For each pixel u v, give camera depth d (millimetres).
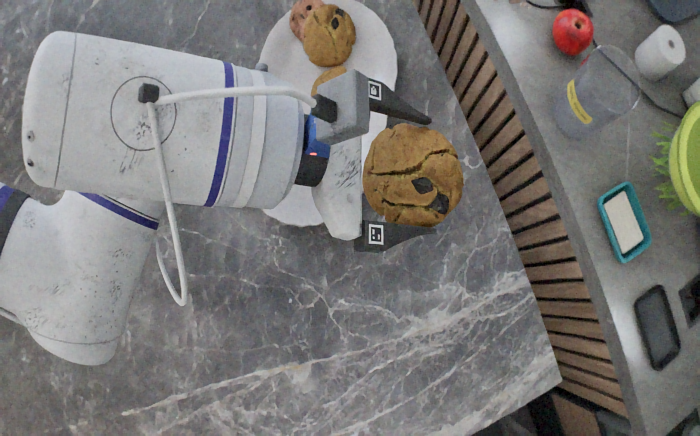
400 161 422
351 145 367
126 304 377
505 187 1032
